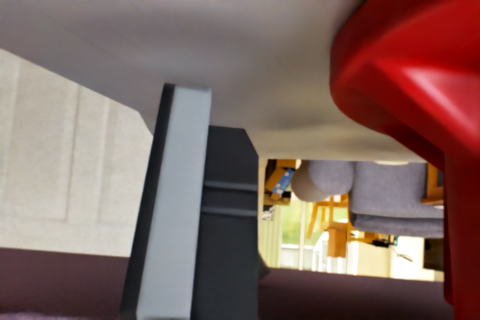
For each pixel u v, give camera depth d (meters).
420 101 0.121
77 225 1.962
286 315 0.237
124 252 1.947
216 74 0.176
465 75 0.120
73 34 0.146
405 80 0.119
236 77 0.178
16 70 2.046
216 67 0.168
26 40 0.153
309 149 0.319
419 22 0.097
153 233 0.058
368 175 2.638
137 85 0.196
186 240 0.058
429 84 0.119
